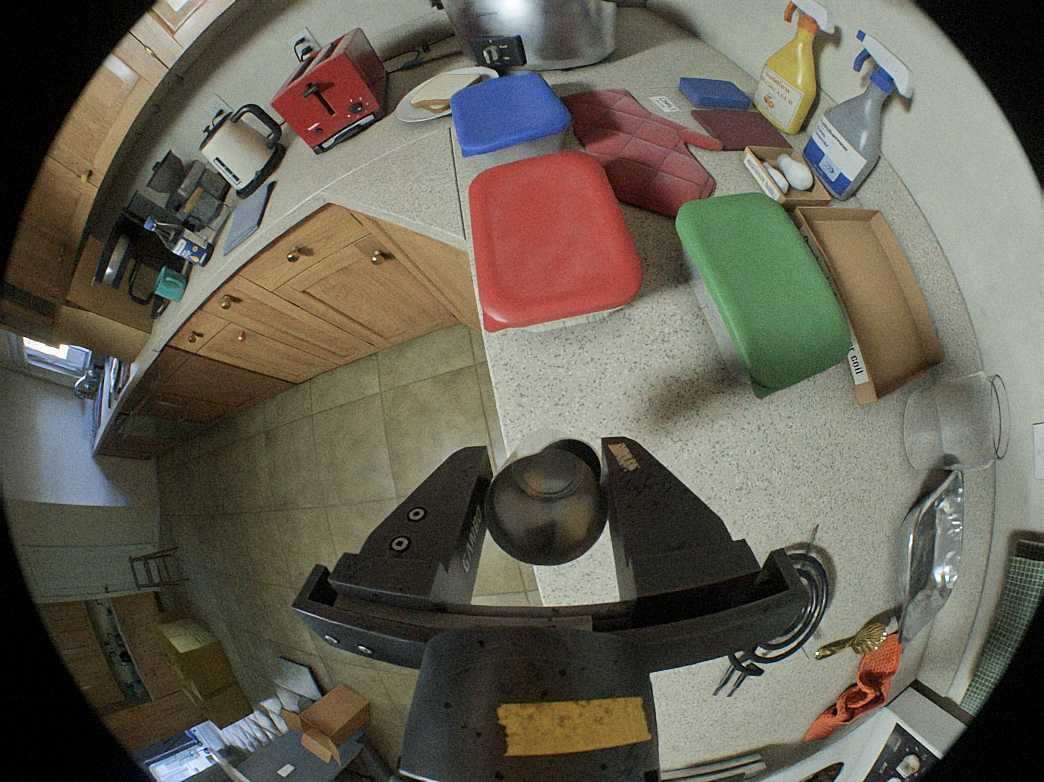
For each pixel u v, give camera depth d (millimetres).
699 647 61
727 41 334
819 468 254
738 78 354
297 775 493
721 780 149
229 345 822
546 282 253
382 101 431
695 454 281
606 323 314
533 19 280
